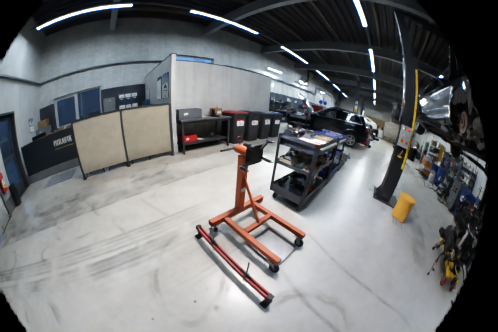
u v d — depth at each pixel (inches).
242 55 264.58
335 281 37.64
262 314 31.40
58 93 98.45
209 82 151.22
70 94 115.41
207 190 87.66
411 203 49.95
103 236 49.23
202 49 212.00
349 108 721.52
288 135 66.51
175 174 103.24
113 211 64.07
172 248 51.13
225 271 44.69
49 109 96.42
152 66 178.34
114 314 23.98
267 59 308.23
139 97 188.42
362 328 18.67
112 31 108.85
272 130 212.42
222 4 122.36
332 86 536.52
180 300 34.08
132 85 173.21
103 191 78.08
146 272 40.38
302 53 289.18
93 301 24.45
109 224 55.99
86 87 127.46
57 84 91.04
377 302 24.35
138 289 34.21
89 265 35.34
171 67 102.39
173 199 78.12
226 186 92.48
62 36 54.28
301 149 63.06
